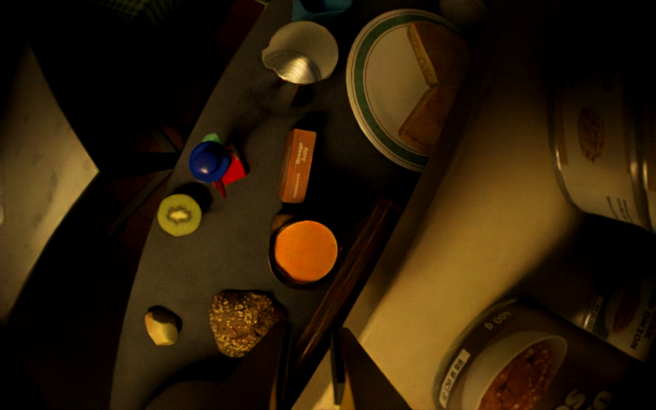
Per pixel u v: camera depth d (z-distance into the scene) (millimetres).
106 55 1019
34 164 326
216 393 57
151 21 635
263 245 456
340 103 447
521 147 119
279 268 353
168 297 435
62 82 943
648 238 182
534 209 126
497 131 114
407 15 426
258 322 437
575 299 150
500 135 115
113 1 506
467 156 113
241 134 423
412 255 114
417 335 121
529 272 132
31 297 449
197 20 950
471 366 111
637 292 121
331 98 443
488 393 96
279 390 74
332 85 440
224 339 429
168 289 433
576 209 133
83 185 357
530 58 114
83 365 630
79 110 1032
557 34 117
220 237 440
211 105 407
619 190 90
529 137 119
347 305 454
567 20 118
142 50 1063
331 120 448
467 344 120
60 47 420
